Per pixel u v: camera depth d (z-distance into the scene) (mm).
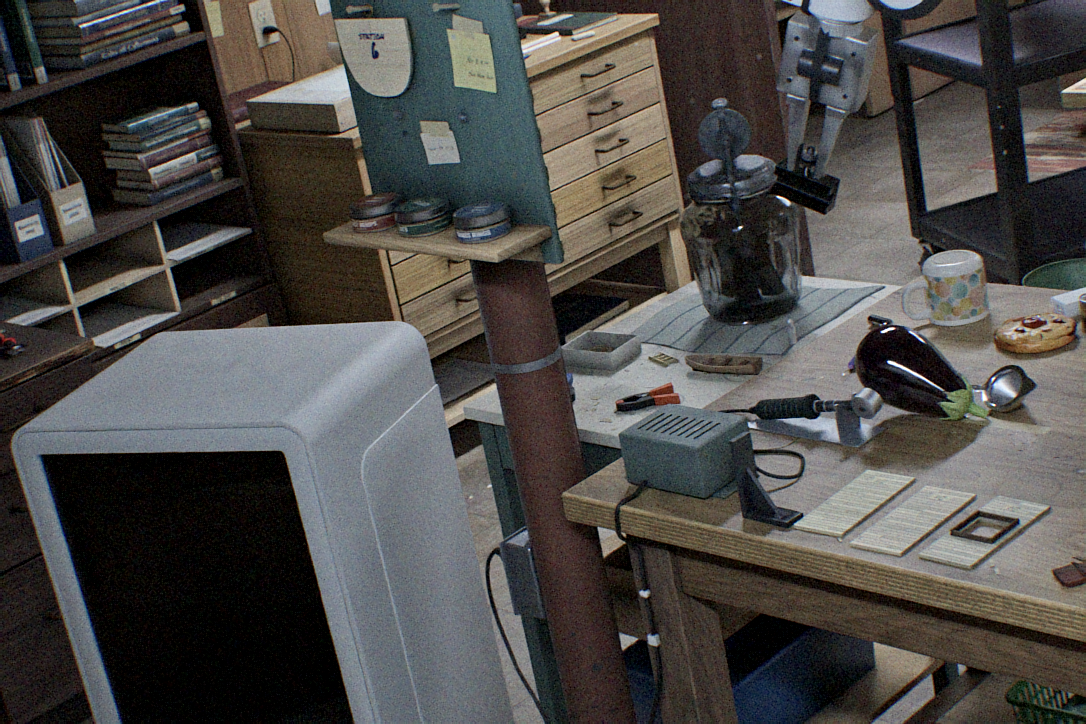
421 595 2997
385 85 2450
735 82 5240
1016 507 2223
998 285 2904
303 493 2772
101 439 2878
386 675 2903
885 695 3133
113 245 4682
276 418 2749
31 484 2968
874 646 3281
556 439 2568
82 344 3748
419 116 2443
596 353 2950
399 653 2940
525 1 5578
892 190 6171
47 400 3708
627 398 2797
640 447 2450
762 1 5090
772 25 5122
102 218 4548
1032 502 2227
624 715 2720
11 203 4296
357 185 4457
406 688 2955
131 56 4417
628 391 2853
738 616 2837
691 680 2529
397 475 2942
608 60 4942
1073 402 2467
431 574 3028
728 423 2430
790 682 3057
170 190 4590
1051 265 4466
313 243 4662
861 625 2293
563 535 2610
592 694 2692
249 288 4716
